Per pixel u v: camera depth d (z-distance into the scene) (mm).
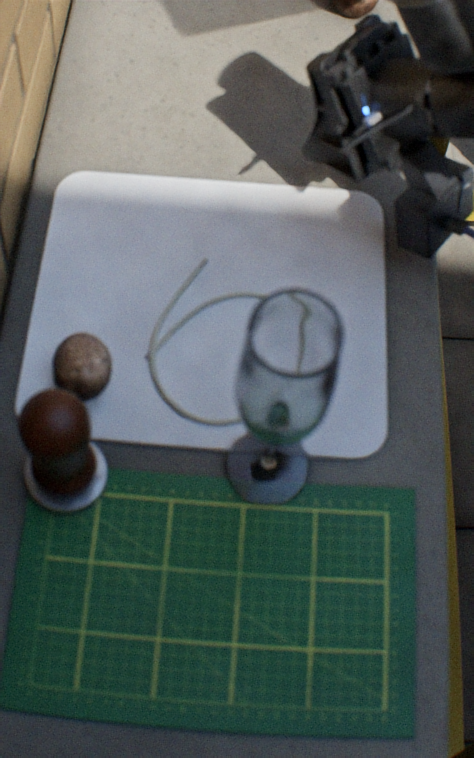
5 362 805
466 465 1482
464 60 690
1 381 795
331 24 1041
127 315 830
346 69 765
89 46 1013
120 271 855
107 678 659
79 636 676
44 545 715
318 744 637
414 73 752
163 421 776
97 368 765
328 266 864
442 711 650
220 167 928
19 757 623
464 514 1435
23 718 640
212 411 782
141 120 958
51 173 918
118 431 770
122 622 684
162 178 913
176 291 845
